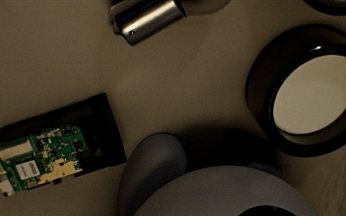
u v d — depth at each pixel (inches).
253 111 8.81
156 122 8.91
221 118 9.18
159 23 7.38
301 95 8.87
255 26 8.51
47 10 7.61
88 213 9.46
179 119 8.99
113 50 8.13
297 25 8.68
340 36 8.49
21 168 8.18
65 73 8.12
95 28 7.90
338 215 10.99
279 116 8.96
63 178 8.99
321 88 8.90
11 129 8.18
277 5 8.43
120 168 9.17
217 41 8.47
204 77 8.72
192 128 9.14
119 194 9.33
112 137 8.26
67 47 7.94
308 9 8.59
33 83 8.08
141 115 8.78
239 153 9.52
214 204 7.42
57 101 8.31
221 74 8.77
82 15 7.76
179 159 8.76
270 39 8.68
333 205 10.82
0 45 7.68
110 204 9.48
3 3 7.42
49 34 7.78
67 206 9.28
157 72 8.48
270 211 7.39
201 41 8.41
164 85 8.62
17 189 8.42
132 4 7.35
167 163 8.69
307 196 10.53
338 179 10.51
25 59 7.87
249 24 8.47
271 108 8.46
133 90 8.53
